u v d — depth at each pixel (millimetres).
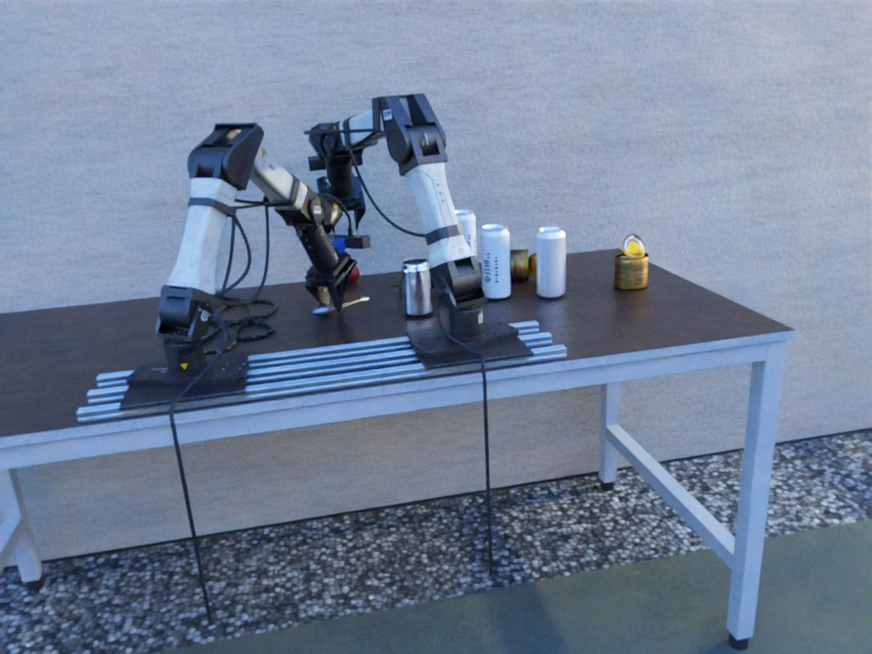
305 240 1534
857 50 2114
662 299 1617
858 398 2520
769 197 2204
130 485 2066
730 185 2164
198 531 2155
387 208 1972
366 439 2176
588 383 1340
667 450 2420
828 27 2074
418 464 2239
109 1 1687
